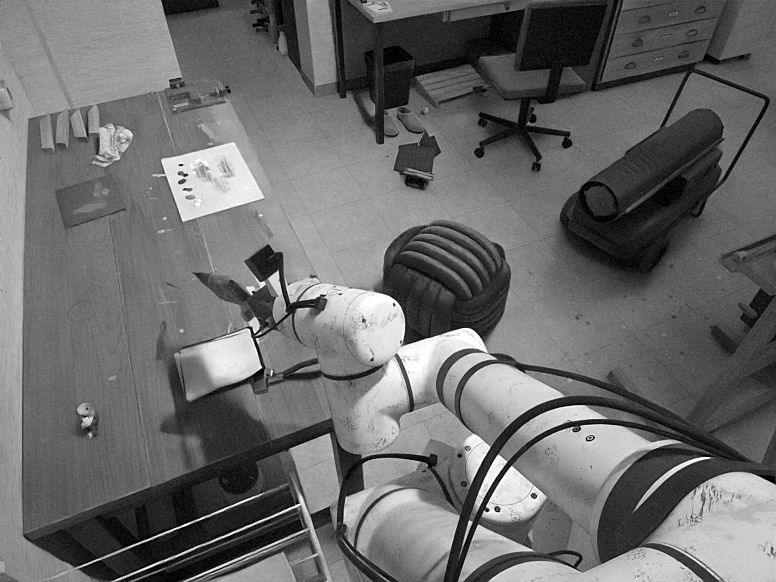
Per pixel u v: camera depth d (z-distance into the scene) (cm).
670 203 247.9
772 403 206.7
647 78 388.9
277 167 312.1
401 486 82.1
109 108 198.7
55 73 280.7
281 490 152.8
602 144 330.0
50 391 115.9
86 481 102.4
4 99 162.7
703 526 33.3
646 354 222.8
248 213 156.9
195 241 148.7
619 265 258.3
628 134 338.1
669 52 374.3
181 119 192.9
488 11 297.8
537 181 303.6
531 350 224.1
